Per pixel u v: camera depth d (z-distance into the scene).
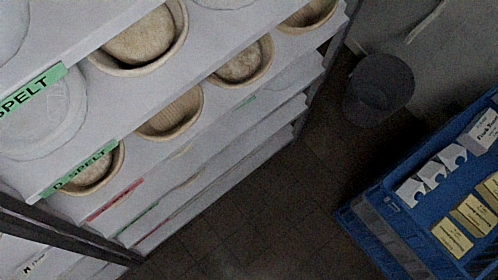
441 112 2.100
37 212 0.840
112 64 0.799
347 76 2.319
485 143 1.572
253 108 1.418
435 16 1.700
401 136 2.243
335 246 2.112
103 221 1.331
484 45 1.661
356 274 2.081
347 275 2.080
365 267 2.089
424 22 1.708
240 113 1.414
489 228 1.521
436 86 2.015
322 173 2.196
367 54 2.272
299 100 1.748
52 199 1.062
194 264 2.089
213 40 0.851
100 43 0.564
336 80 2.314
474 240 1.566
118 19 0.550
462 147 1.489
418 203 1.596
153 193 1.352
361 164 2.207
